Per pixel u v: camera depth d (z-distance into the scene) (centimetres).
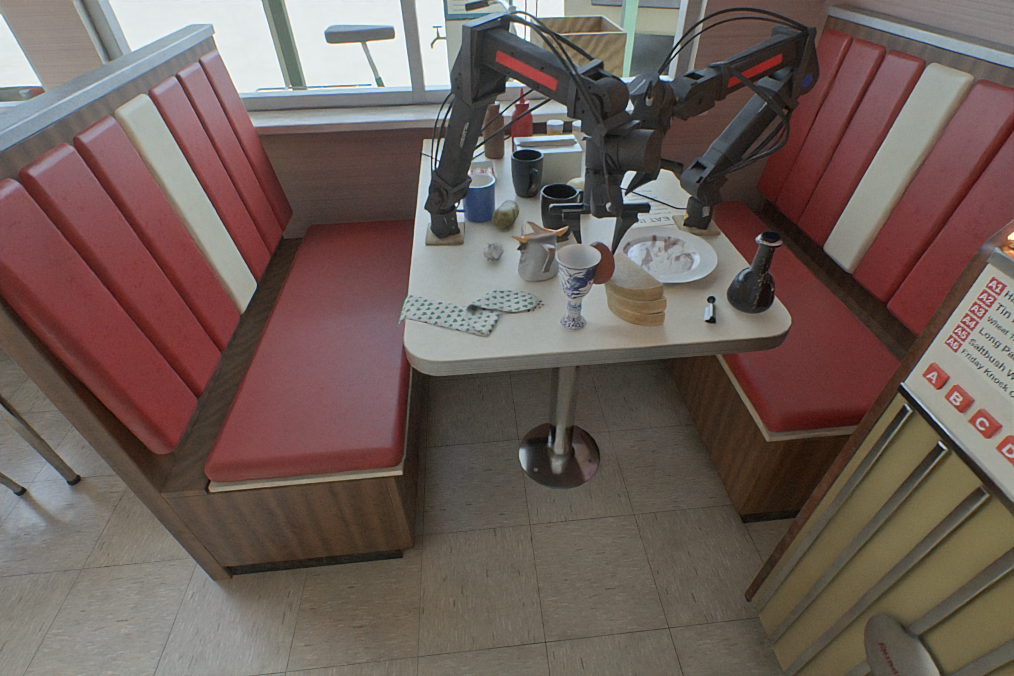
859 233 140.9
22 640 121.2
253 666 116.5
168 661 117.4
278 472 105.1
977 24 117.0
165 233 107.5
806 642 99.4
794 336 131.6
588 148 80.6
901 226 128.0
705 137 190.4
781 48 95.8
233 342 141.4
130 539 140.3
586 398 178.2
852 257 143.2
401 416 113.7
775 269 155.5
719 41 169.4
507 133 181.1
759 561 133.6
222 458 104.5
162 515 110.3
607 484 151.8
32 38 150.4
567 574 131.6
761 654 117.1
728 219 180.1
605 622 122.7
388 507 117.1
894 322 138.6
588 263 87.1
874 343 129.1
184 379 107.2
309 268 159.0
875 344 128.8
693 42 172.6
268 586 130.1
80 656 118.4
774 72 103.7
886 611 78.2
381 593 128.5
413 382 151.6
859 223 140.9
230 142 141.1
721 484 151.3
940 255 117.9
